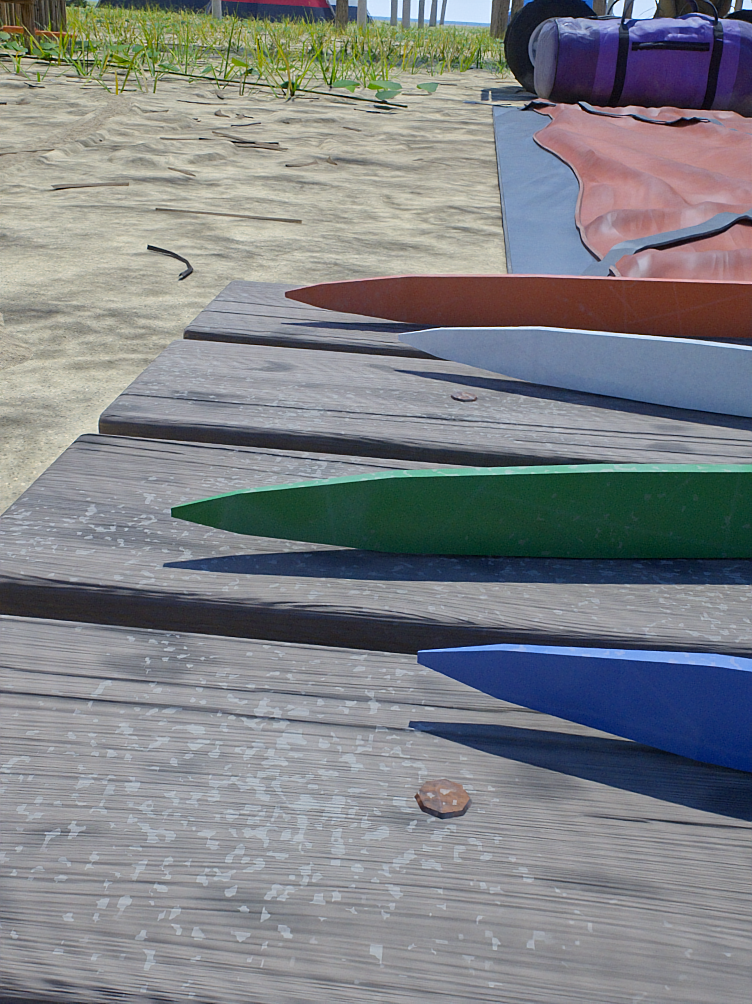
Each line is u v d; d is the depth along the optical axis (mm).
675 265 799
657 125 2050
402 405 278
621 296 349
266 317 350
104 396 536
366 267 844
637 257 797
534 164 1499
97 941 114
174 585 185
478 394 290
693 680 142
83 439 244
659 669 143
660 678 143
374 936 117
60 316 665
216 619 184
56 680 157
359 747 147
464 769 144
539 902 123
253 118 1969
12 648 165
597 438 264
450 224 1061
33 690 155
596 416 279
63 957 112
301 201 1151
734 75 2482
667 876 128
